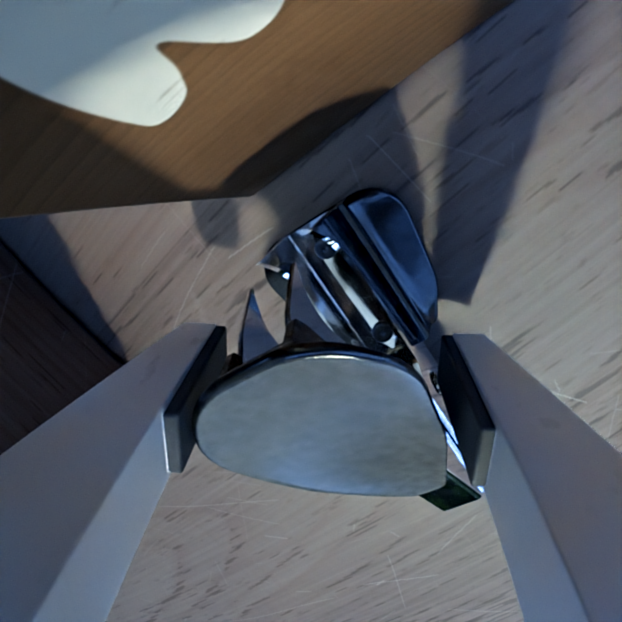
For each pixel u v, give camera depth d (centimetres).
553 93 9.0
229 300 12.3
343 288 10.9
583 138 9.2
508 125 9.5
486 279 10.7
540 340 10.9
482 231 10.3
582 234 9.8
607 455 5.9
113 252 12.6
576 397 11.1
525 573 5.2
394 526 13.7
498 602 14.0
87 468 5.5
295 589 15.7
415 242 10.5
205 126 6.8
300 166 10.7
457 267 10.7
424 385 6.8
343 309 11.1
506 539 5.9
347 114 9.5
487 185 10.0
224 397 6.9
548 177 9.6
